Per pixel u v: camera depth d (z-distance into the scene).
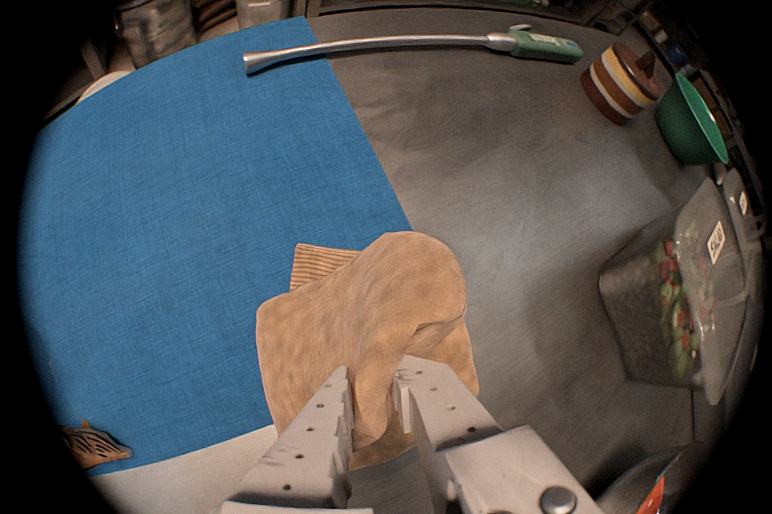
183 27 0.859
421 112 0.250
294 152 0.214
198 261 0.182
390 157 0.232
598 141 0.308
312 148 0.218
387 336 0.089
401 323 0.089
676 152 0.363
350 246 0.209
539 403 0.218
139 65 0.875
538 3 1.721
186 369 0.165
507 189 0.253
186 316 0.172
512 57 0.304
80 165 0.166
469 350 0.192
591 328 0.245
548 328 0.234
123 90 0.188
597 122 0.318
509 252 0.239
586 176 0.285
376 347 0.090
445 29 0.288
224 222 0.192
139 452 0.139
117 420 0.140
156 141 0.189
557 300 0.241
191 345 0.169
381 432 0.099
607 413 0.232
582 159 0.290
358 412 0.097
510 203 0.250
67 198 0.159
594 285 0.256
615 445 0.228
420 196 0.231
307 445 0.067
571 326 0.240
